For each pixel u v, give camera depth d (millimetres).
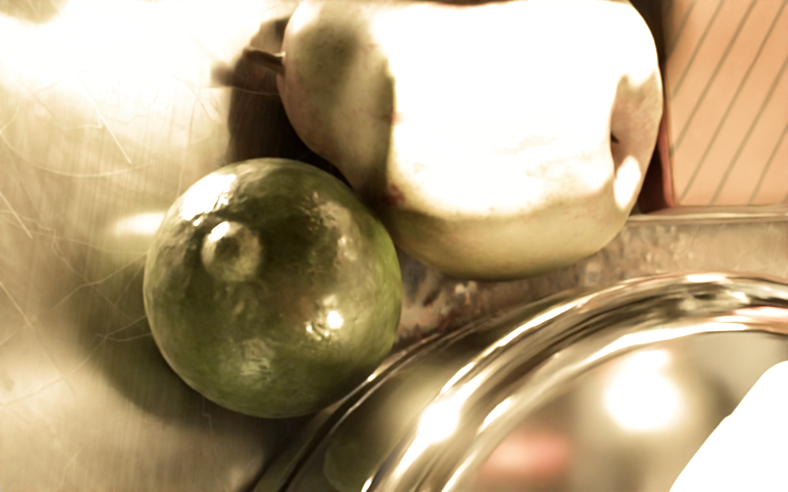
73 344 470
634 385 435
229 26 494
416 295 507
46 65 474
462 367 427
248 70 495
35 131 471
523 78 445
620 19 464
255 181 442
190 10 490
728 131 500
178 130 486
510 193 449
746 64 504
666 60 494
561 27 453
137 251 479
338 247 438
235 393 445
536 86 445
